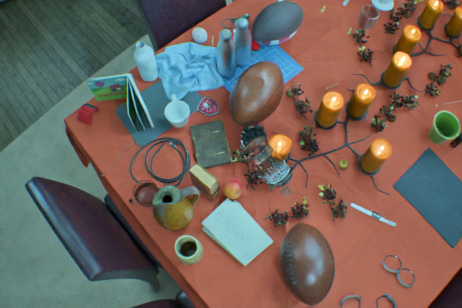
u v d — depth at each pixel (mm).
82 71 2631
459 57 1747
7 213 2284
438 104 1657
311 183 1542
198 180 1398
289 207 1511
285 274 1298
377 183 1537
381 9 1833
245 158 1536
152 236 1476
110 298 2114
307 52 1751
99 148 1602
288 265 1287
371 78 1703
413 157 1573
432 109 1649
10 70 2656
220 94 1681
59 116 2509
